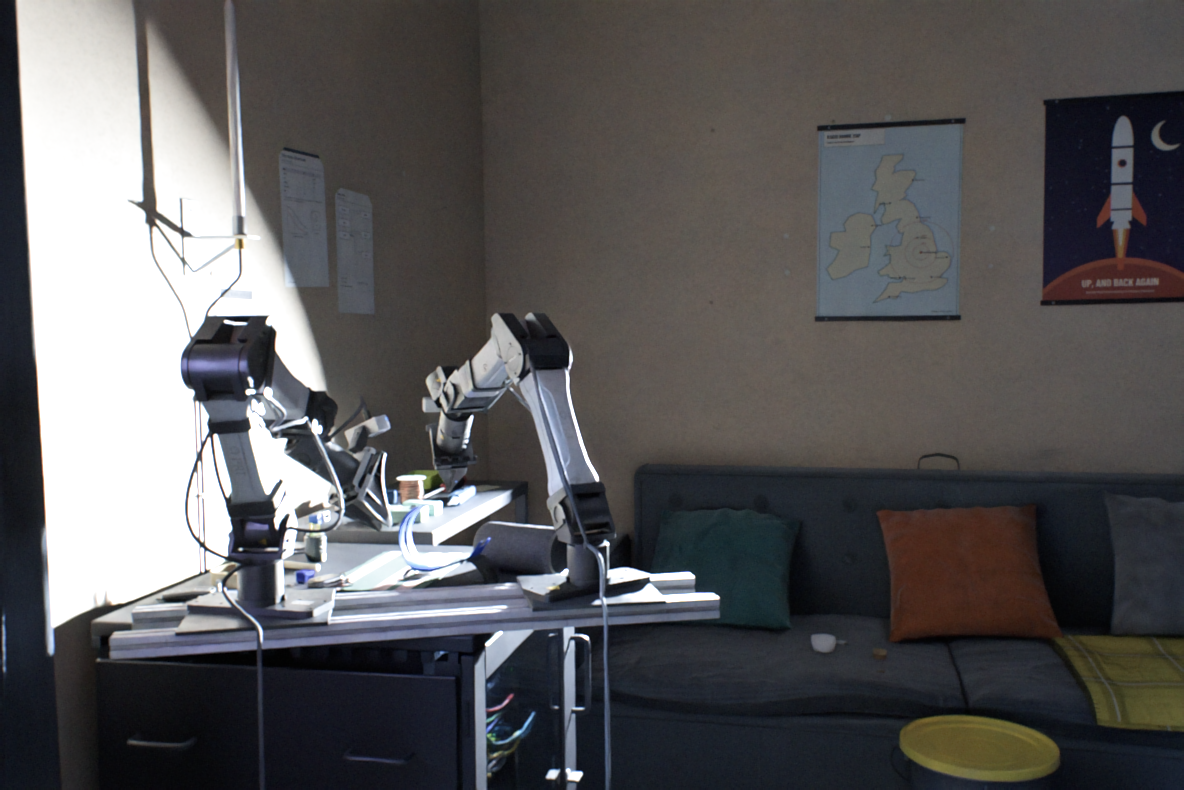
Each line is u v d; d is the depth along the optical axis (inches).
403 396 122.32
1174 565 118.69
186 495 59.38
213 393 60.45
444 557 83.24
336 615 67.56
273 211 95.10
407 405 123.43
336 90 106.79
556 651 83.33
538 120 146.77
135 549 77.10
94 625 68.17
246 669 66.28
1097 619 128.73
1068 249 134.16
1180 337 132.43
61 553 70.04
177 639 60.85
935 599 121.41
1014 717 104.30
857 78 138.05
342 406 107.73
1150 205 132.02
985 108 135.22
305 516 98.13
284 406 66.49
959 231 136.56
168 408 80.66
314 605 63.53
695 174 142.93
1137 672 107.90
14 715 60.34
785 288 141.49
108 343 74.29
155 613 65.69
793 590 135.74
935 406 138.63
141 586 77.78
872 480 133.05
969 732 100.85
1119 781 102.56
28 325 58.36
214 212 86.43
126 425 76.09
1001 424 137.17
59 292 69.82
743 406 143.58
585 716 112.84
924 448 139.24
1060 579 129.27
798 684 108.19
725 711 109.67
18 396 58.56
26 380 58.58
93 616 72.98
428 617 63.21
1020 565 122.39
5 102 56.95
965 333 137.34
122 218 75.74
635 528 139.60
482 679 64.74
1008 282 135.94
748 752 109.54
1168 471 133.65
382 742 64.77
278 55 96.16
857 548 133.80
